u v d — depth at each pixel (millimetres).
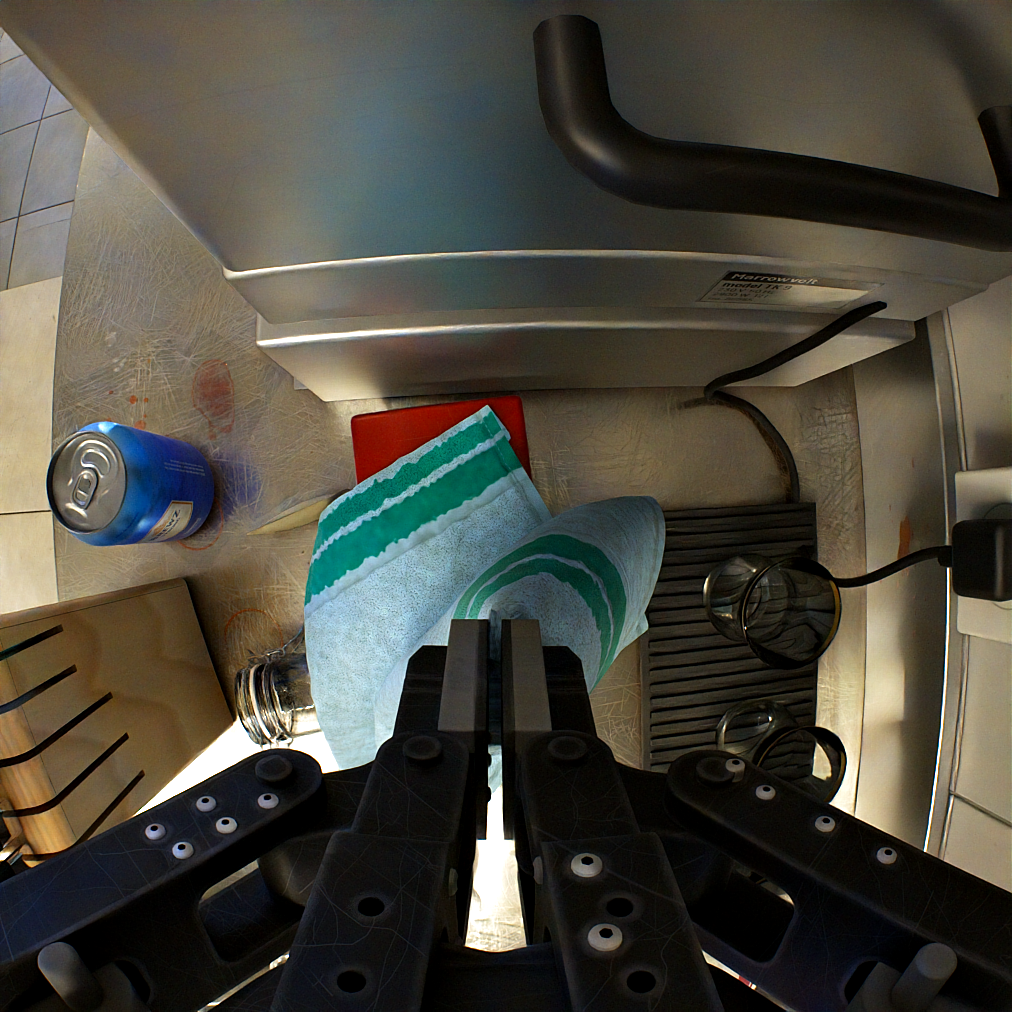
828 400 455
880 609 435
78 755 236
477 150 143
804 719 442
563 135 97
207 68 96
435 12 92
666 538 433
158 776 297
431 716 102
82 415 419
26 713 211
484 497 361
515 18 95
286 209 163
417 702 105
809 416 454
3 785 199
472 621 123
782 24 92
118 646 305
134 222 422
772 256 215
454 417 363
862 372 443
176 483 354
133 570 421
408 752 83
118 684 292
